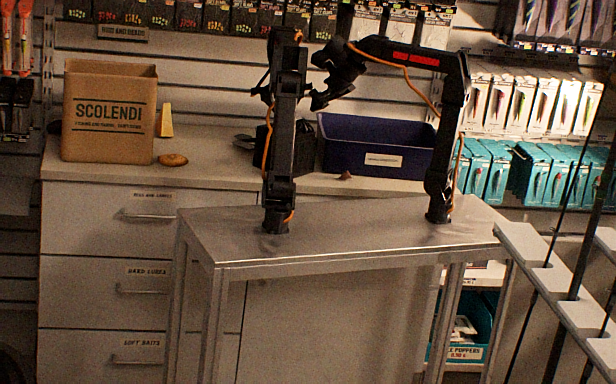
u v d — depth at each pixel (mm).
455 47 3295
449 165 2641
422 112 3370
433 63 2555
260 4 2955
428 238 2592
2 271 3352
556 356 1629
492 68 3243
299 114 3300
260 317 3067
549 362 1637
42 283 2901
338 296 3082
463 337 3545
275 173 2469
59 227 2840
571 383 1993
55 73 3113
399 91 3325
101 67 2864
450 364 3464
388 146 2970
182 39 3136
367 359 3194
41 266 2879
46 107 3138
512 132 3455
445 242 2583
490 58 3335
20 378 2697
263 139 2924
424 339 3199
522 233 1812
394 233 2593
